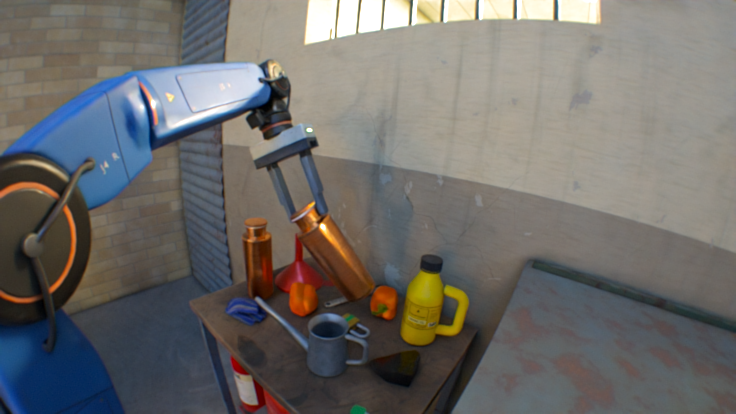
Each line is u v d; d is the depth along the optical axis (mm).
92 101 161
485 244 681
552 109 517
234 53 1185
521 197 603
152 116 227
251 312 659
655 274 438
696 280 375
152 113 226
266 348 579
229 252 1593
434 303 591
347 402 469
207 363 1368
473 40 579
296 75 955
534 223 596
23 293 106
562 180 539
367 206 884
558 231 565
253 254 696
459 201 700
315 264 990
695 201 361
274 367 530
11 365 95
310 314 717
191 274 2222
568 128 506
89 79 1212
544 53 493
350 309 755
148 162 240
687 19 274
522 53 522
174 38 1571
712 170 324
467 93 624
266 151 526
